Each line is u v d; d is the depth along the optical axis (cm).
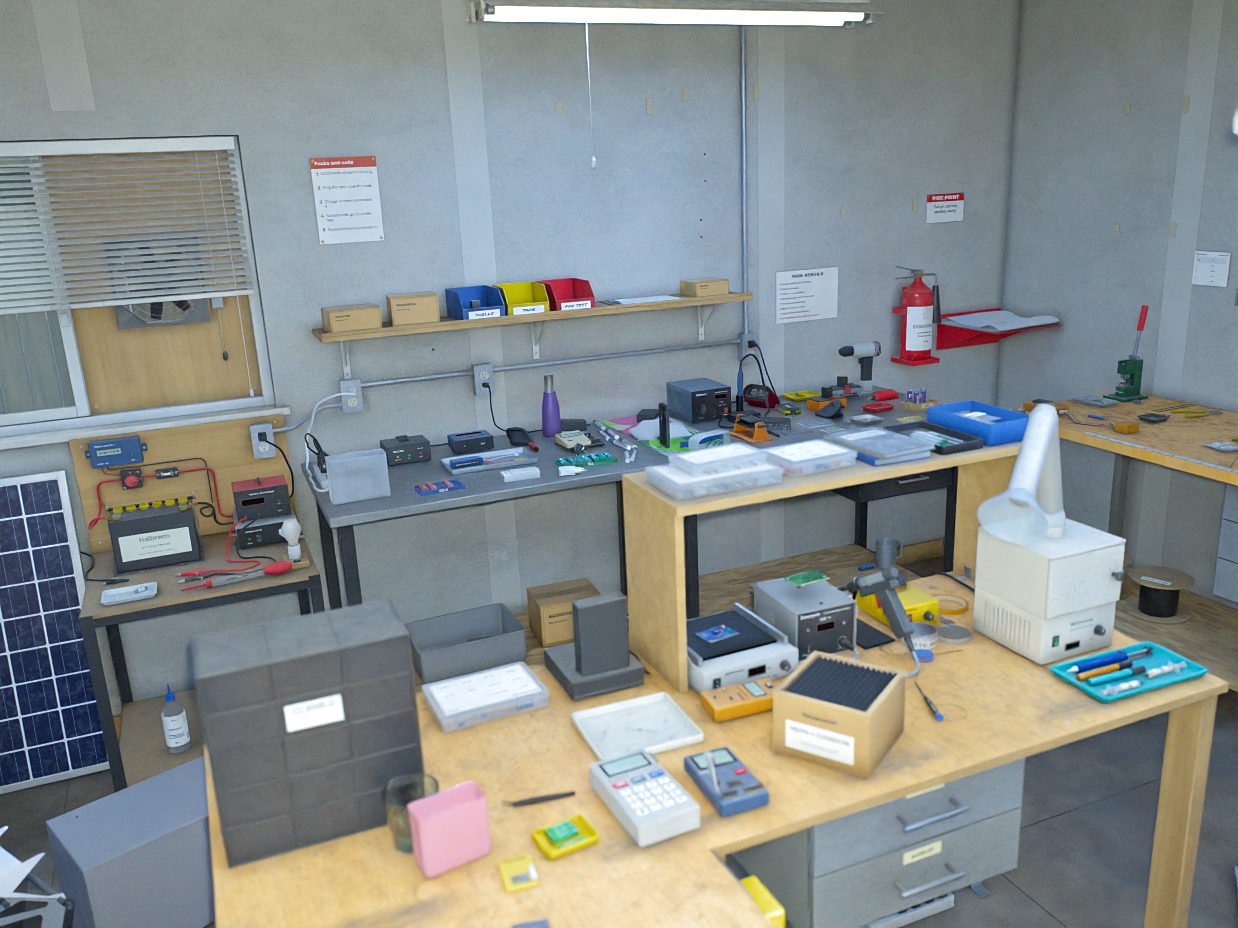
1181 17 367.7
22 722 330.0
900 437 215.8
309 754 153.3
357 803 158.3
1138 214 396.2
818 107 408.2
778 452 208.2
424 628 373.7
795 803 161.8
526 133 365.1
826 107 409.6
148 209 325.9
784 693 172.1
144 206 332.2
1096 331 422.8
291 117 333.8
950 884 181.0
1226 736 330.2
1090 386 429.8
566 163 373.4
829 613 206.2
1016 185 450.6
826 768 170.8
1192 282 378.8
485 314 353.1
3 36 298.5
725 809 158.0
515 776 172.6
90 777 336.7
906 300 437.6
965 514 242.7
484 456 355.0
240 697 147.0
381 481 313.6
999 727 180.6
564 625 374.1
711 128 392.4
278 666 148.1
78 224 320.6
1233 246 362.7
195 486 346.4
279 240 341.4
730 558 444.1
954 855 179.6
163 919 257.3
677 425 377.3
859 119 416.8
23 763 330.8
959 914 257.9
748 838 154.4
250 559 326.2
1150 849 278.6
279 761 151.7
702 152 393.3
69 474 333.4
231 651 151.5
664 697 195.1
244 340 354.0
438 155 354.9
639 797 158.0
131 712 348.9
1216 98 360.2
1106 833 286.0
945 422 226.4
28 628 329.0
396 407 370.5
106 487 335.5
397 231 355.7
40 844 302.9
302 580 309.6
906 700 191.1
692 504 187.3
